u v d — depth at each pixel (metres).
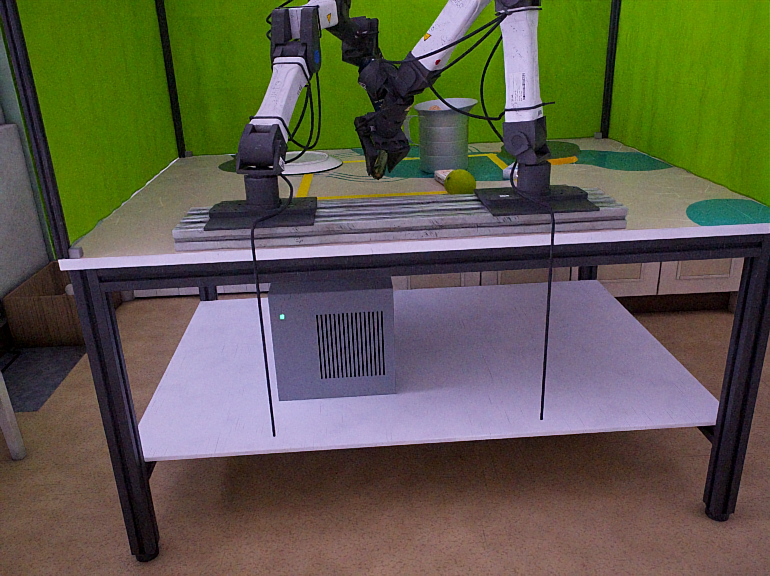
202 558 1.487
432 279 2.454
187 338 1.986
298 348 1.585
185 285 1.252
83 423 2.016
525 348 1.851
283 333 1.569
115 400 1.332
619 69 2.064
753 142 1.408
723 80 1.508
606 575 1.403
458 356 1.821
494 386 1.666
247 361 1.837
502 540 1.505
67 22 1.325
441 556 1.467
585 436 1.863
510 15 1.190
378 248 1.237
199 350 1.910
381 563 1.454
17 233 2.600
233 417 1.576
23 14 1.145
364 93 2.098
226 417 1.578
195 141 2.123
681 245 1.283
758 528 1.515
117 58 1.605
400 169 1.837
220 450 1.456
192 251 1.227
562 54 2.091
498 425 1.507
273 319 1.554
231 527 1.575
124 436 1.363
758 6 1.368
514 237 1.245
